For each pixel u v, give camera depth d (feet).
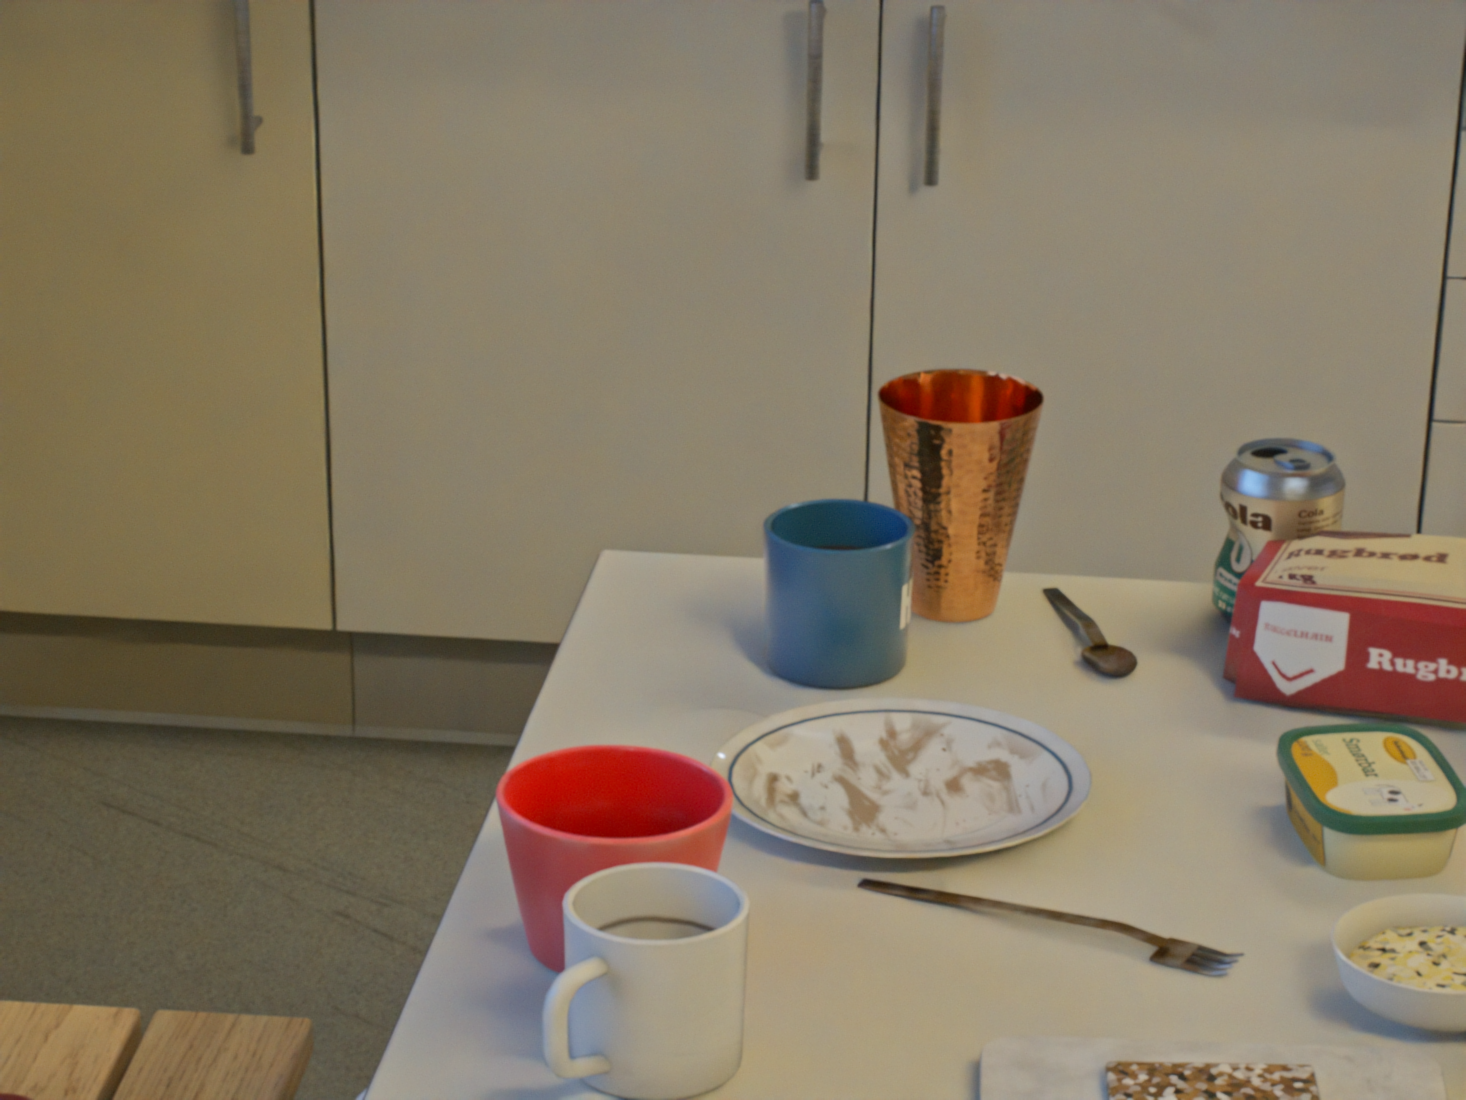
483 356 11.470
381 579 11.834
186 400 11.644
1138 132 10.937
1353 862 6.692
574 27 10.992
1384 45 10.746
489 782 12.041
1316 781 6.769
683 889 6.127
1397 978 6.205
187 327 11.539
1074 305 11.186
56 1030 7.955
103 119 11.279
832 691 7.382
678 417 11.484
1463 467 11.267
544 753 6.469
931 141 10.867
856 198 11.119
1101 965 6.439
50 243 11.470
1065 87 10.904
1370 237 10.994
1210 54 10.814
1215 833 6.871
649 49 10.995
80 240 11.455
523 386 11.497
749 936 6.516
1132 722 7.273
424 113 11.157
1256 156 10.928
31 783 12.003
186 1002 10.801
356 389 11.564
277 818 11.808
